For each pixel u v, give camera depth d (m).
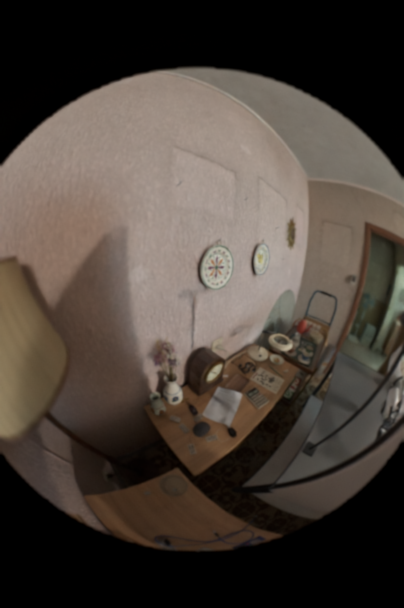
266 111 0.258
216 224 0.563
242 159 0.492
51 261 0.262
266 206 0.729
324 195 1.024
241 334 1.020
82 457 0.357
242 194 0.583
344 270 1.171
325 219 1.161
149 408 0.628
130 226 0.374
